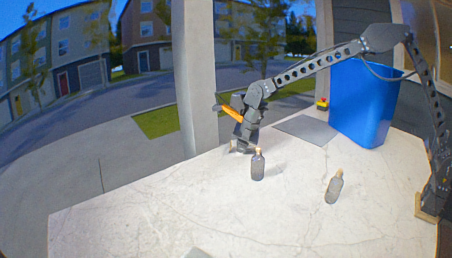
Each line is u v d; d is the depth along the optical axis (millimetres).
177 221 384
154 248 305
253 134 632
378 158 553
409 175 414
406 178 407
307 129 826
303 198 436
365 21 1167
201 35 681
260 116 594
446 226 415
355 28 1296
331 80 771
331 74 760
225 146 715
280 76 489
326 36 1593
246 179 528
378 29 242
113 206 403
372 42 266
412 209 282
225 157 643
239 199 454
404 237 220
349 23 1326
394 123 1274
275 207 419
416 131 1060
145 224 364
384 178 442
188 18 615
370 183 439
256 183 509
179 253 302
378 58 1227
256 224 375
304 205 413
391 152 575
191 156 909
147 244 312
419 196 293
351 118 683
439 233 433
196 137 829
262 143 726
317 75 1844
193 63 704
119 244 295
